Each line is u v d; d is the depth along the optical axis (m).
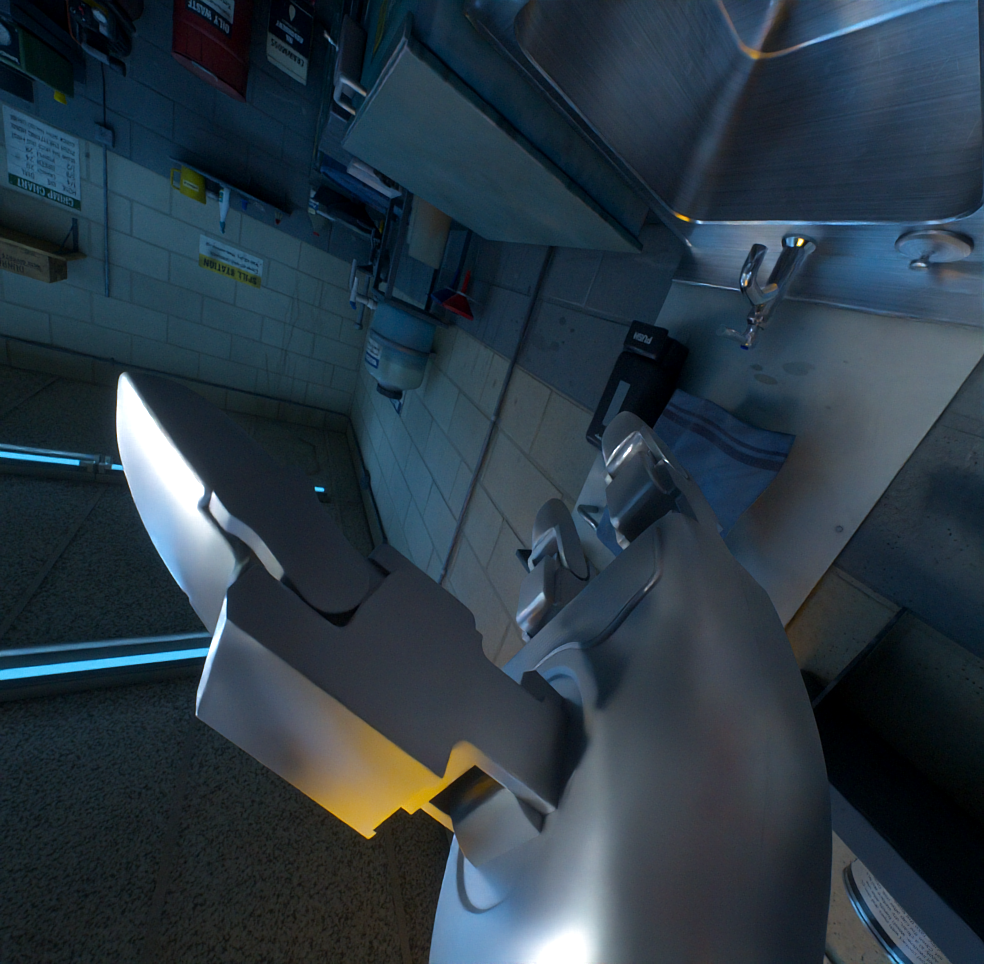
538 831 0.053
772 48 0.532
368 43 0.797
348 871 1.119
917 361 0.462
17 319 2.397
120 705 1.226
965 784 0.403
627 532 0.119
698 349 0.704
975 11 0.381
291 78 2.520
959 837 0.357
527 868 0.050
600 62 0.478
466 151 0.636
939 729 0.421
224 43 2.043
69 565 1.539
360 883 1.108
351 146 0.948
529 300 1.215
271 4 2.258
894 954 0.353
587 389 0.948
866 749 0.419
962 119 0.384
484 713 0.055
